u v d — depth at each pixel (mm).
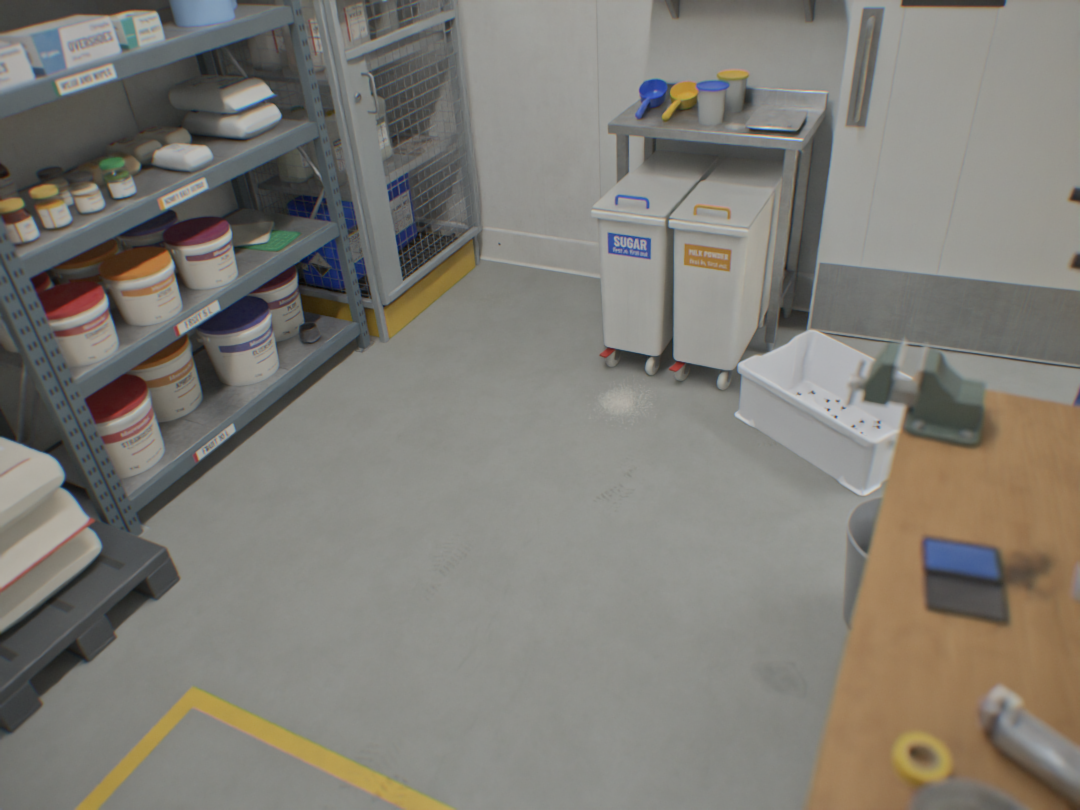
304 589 2578
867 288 3403
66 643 2312
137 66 2451
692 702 2167
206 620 2501
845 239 3328
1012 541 1335
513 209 4204
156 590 2563
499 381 3456
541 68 3731
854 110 3003
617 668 2267
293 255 3203
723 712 2137
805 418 2844
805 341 3194
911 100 2966
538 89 3792
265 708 2236
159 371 2992
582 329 3758
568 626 2395
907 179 3116
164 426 3099
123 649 2431
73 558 2415
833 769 1044
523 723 2149
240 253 3200
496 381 3458
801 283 3710
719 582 2493
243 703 2253
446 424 3234
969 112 2917
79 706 2280
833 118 3297
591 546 2649
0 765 2147
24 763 2148
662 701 2175
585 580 2533
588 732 2116
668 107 3358
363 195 3378
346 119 3211
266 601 2548
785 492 2795
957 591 1256
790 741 2060
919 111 2975
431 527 2768
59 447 3033
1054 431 1551
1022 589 1255
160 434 2946
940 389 1526
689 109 3318
